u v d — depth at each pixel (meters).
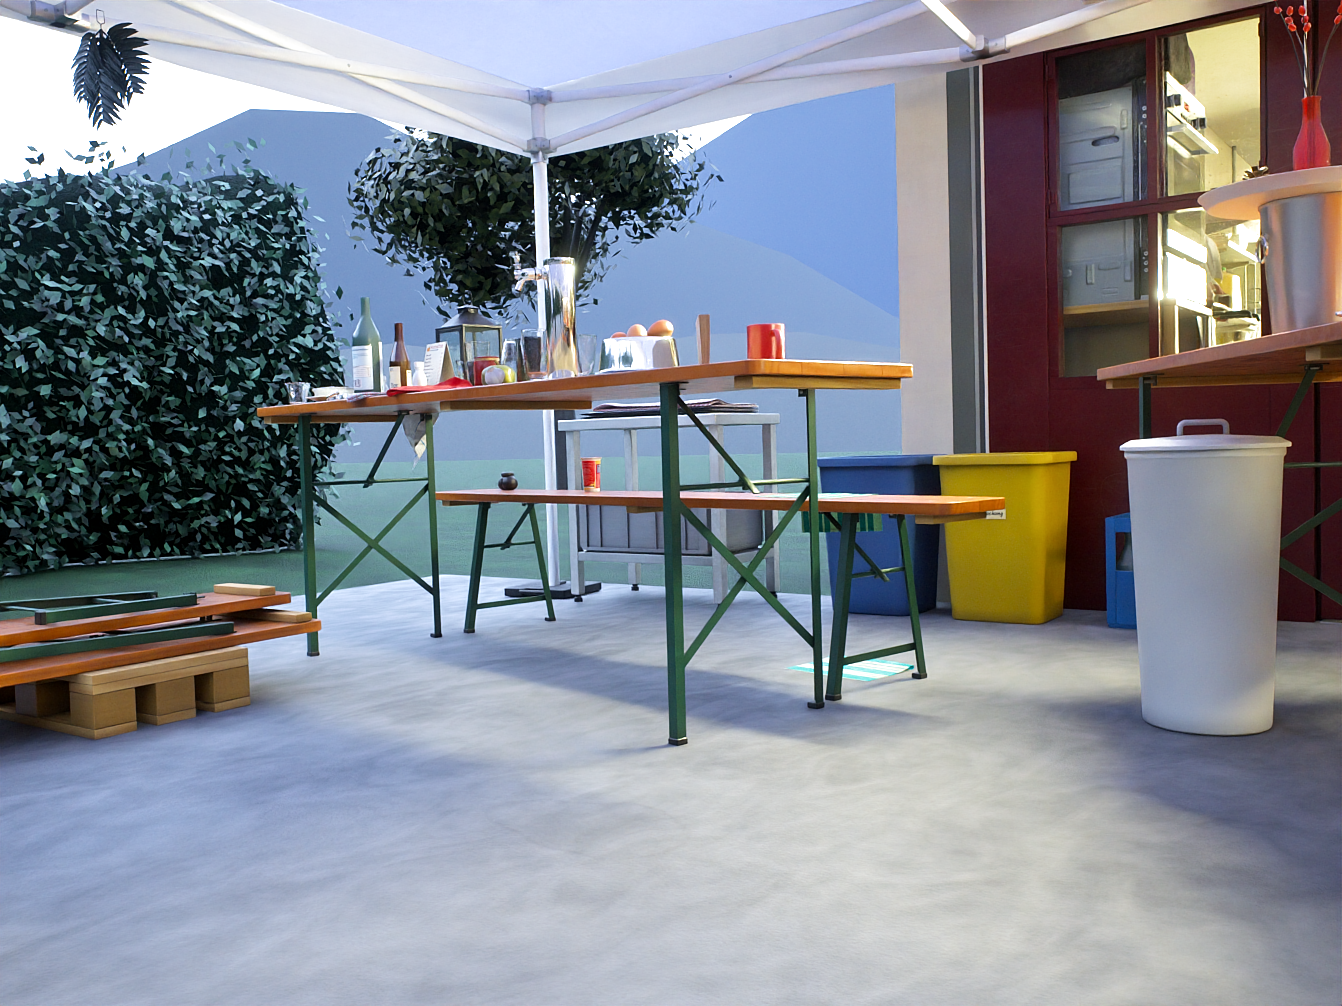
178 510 7.406
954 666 3.194
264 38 3.867
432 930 1.545
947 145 4.324
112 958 1.490
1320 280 2.032
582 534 4.701
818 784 2.143
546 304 2.923
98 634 3.077
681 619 2.447
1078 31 3.711
